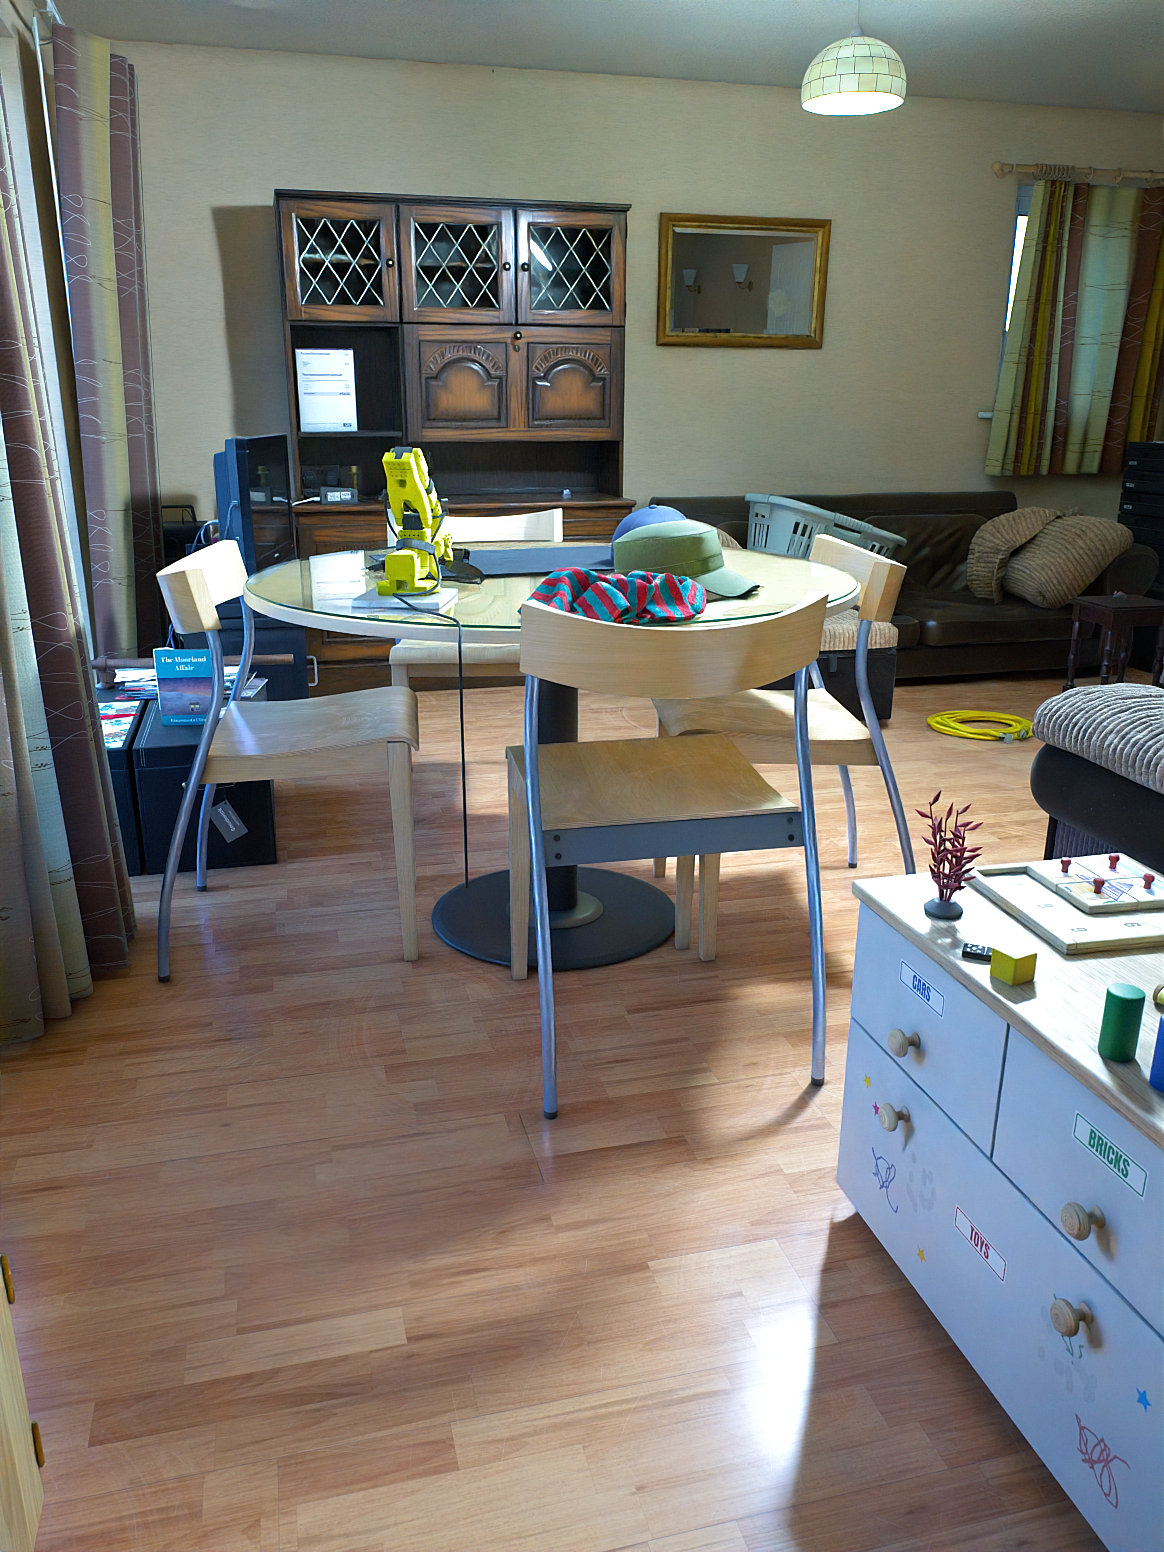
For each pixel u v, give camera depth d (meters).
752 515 4.673
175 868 2.238
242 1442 1.285
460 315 4.374
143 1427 1.304
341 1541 1.174
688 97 4.672
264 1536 1.179
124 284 3.831
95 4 3.780
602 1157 1.772
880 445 5.318
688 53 4.298
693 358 4.990
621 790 2.006
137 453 3.995
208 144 4.313
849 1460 1.265
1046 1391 1.198
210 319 4.489
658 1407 1.331
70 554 2.222
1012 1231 1.235
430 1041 2.093
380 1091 1.941
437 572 2.193
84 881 2.244
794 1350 1.411
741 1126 1.848
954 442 5.403
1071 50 4.254
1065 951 1.303
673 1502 1.216
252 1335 1.433
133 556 3.960
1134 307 5.317
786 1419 1.316
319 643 4.482
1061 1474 1.184
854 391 5.210
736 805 1.934
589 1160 1.765
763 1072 1.998
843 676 3.997
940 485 5.451
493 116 4.519
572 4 3.772
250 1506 1.211
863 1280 1.524
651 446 5.059
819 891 1.920
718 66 4.463
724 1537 1.178
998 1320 1.274
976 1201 1.299
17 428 1.993
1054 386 5.303
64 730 2.157
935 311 5.191
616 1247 1.583
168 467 4.610
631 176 4.708
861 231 5.003
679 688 1.752
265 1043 2.086
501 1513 1.204
